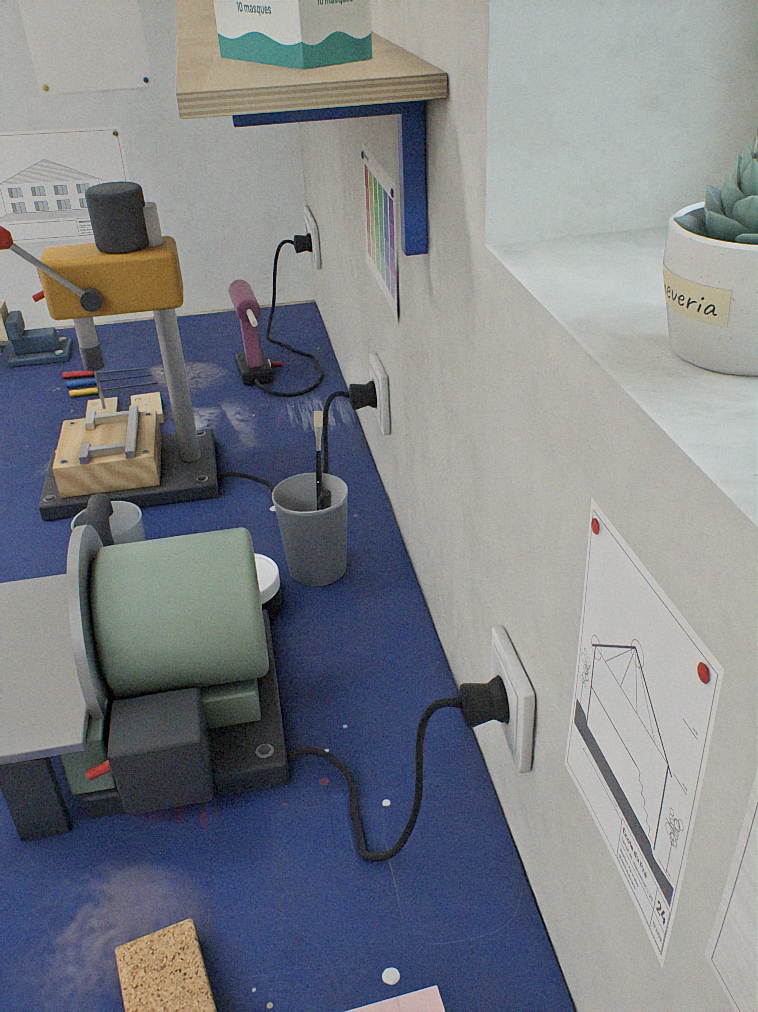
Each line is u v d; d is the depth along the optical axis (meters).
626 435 0.454
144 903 0.784
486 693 0.718
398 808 0.855
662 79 0.616
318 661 1.029
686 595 0.413
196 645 0.832
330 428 1.501
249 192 1.904
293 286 2.026
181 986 0.692
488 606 0.796
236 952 0.743
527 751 0.708
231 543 0.864
